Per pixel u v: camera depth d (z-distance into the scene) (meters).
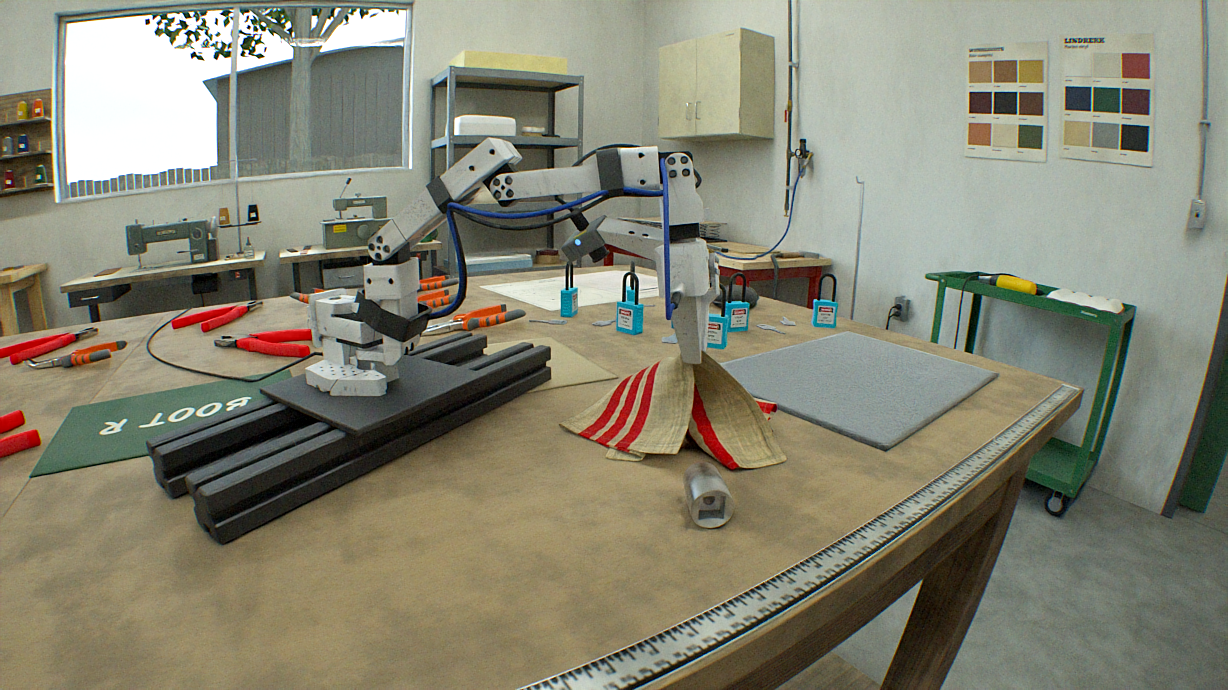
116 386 0.579
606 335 0.862
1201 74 1.251
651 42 4.122
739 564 0.335
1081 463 1.569
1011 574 1.438
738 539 0.361
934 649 0.744
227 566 0.297
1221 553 1.275
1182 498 1.600
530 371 0.631
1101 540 1.515
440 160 3.657
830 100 2.865
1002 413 0.558
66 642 0.201
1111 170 1.666
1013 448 0.468
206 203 2.909
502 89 3.710
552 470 0.454
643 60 4.247
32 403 0.499
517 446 0.495
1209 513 1.520
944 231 2.427
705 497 0.395
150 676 0.200
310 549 0.328
